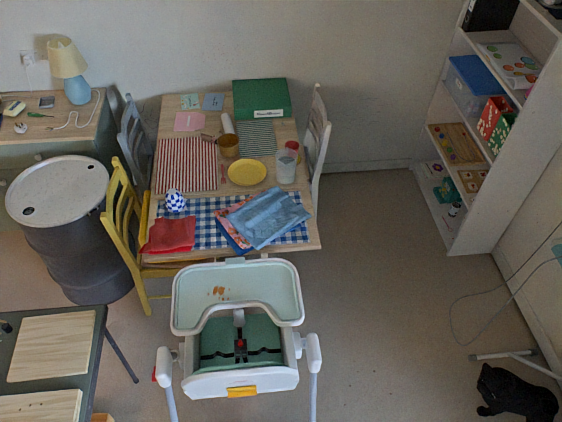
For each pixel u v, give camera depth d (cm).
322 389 221.7
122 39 234.7
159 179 213.5
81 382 151.9
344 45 250.2
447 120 294.7
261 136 235.5
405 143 311.7
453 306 253.2
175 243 184.3
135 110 246.1
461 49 255.4
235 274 178.2
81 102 241.4
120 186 274.3
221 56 247.6
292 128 240.7
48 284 260.1
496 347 237.3
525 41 228.9
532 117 196.3
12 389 150.1
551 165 220.7
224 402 217.1
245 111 240.9
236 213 194.6
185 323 163.9
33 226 195.0
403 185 316.6
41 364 154.1
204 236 191.4
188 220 194.8
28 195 209.2
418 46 255.4
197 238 190.7
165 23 230.5
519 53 221.9
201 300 170.3
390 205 303.9
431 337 240.7
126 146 221.5
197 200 205.1
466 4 235.3
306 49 249.7
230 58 249.1
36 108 240.3
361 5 233.8
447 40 254.3
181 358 166.1
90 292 239.4
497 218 251.2
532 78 201.3
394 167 326.8
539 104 191.1
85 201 207.1
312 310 250.7
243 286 174.6
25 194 209.6
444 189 292.8
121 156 281.5
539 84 183.0
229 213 193.4
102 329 165.6
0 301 252.4
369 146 310.4
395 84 273.4
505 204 242.1
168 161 222.0
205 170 217.8
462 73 243.1
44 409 142.6
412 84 274.7
